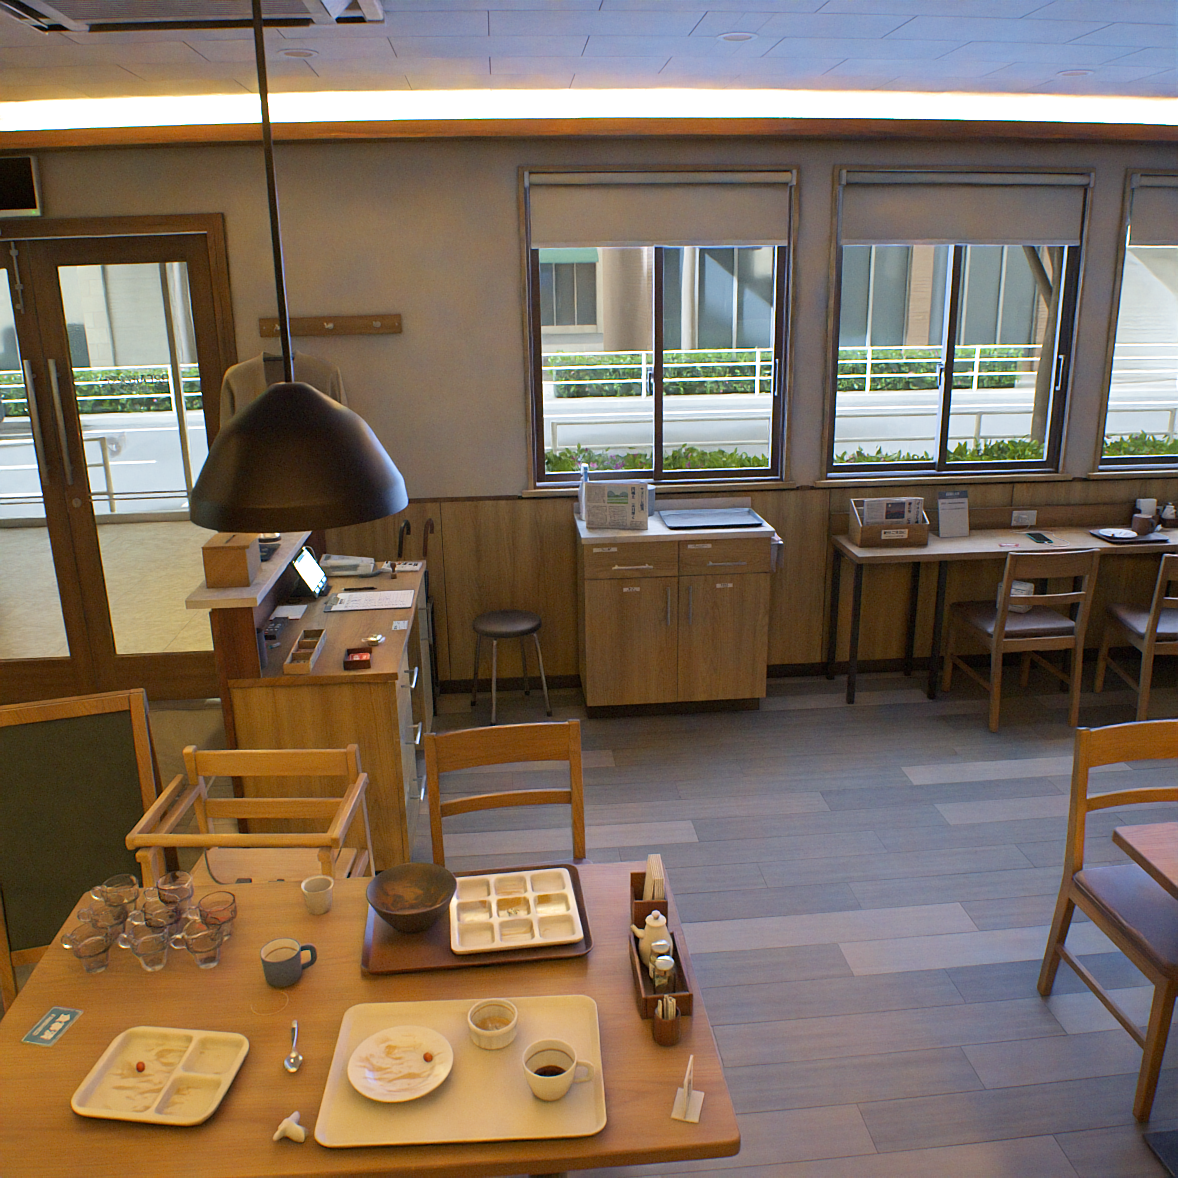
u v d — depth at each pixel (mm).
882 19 2820
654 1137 1431
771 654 4931
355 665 3094
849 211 4353
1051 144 4343
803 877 3317
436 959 1816
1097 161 4379
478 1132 1437
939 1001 2725
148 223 4123
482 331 4377
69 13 2418
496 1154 1407
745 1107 2388
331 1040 1629
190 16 2496
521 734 2616
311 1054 1598
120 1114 1451
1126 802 2587
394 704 3113
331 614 3613
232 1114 1478
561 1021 1657
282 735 3110
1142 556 4950
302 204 4165
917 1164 2212
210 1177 1369
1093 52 3218
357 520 1374
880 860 3402
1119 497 4849
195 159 4079
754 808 3757
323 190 4157
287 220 4178
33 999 1722
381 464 1433
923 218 4387
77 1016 1678
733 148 4244
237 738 3100
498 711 4642
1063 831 3544
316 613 3627
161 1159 1397
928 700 4669
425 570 4475
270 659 3191
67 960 1825
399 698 3186
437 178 4181
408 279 4288
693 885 3287
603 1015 1679
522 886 2026
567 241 4293
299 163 4118
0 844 2600
